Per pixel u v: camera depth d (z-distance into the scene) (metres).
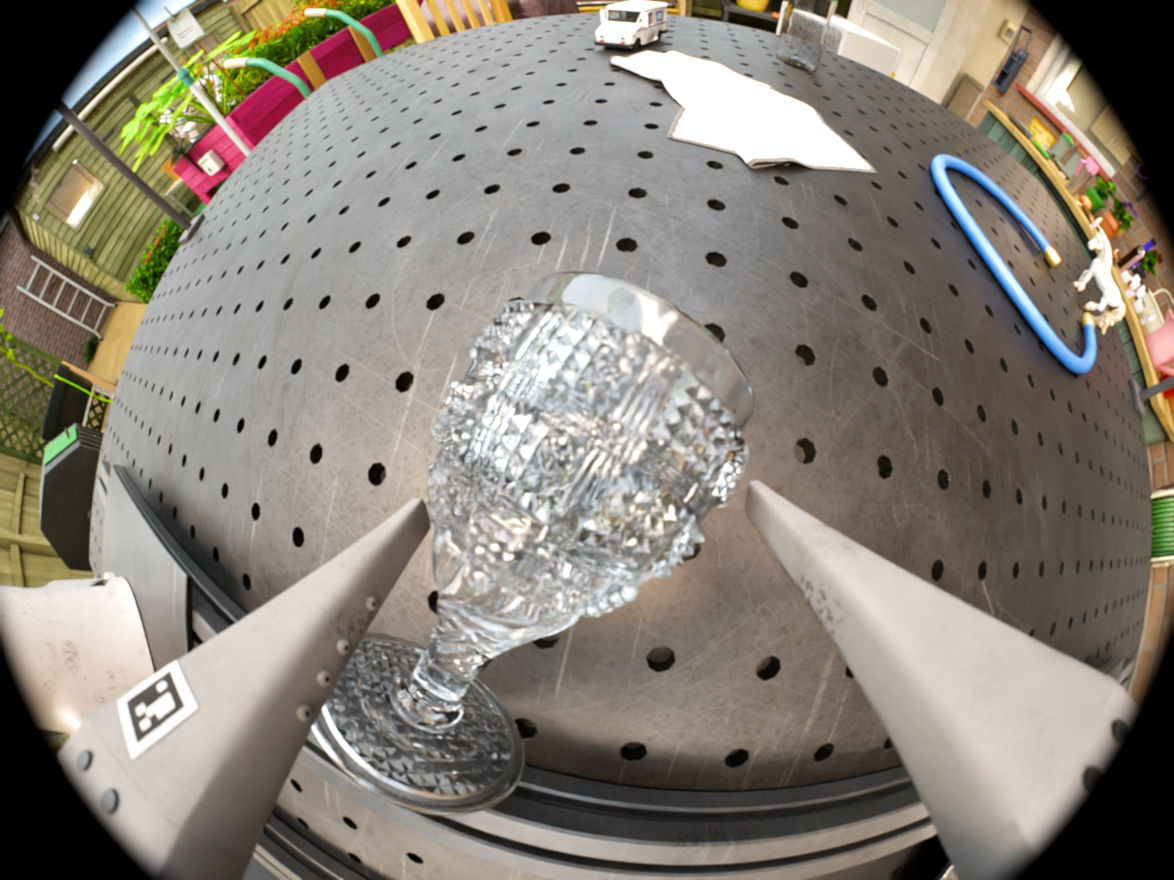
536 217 0.197
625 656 0.133
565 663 0.134
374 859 0.096
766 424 0.152
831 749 0.107
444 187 0.218
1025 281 0.156
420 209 0.214
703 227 0.184
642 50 0.281
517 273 0.186
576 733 0.124
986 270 0.163
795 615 0.129
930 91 1.050
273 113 0.760
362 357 0.183
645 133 0.216
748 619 0.131
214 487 0.176
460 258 0.194
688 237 0.183
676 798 0.103
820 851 0.062
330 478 0.166
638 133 0.217
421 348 0.180
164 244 1.730
